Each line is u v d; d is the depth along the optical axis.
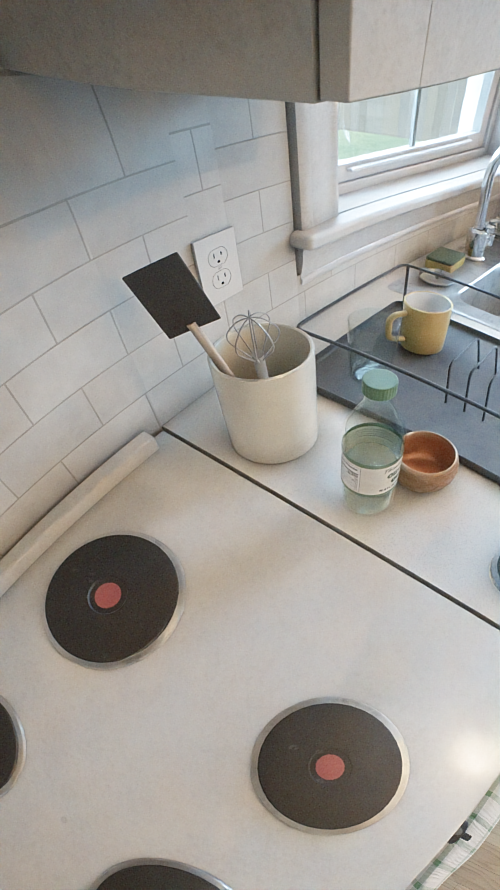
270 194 0.492
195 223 0.445
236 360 0.555
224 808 0.405
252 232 0.525
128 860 0.368
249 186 0.457
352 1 0.129
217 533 0.562
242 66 0.160
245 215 0.492
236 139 0.390
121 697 0.462
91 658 0.475
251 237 0.531
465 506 0.574
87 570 0.530
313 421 0.580
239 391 0.483
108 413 0.550
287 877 0.368
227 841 0.387
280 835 0.392
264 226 0.532
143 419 0.610
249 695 0.465
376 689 0.467
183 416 0.660
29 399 0.434
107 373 0.507
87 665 0.475
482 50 0.195
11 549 0.521
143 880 0.353
